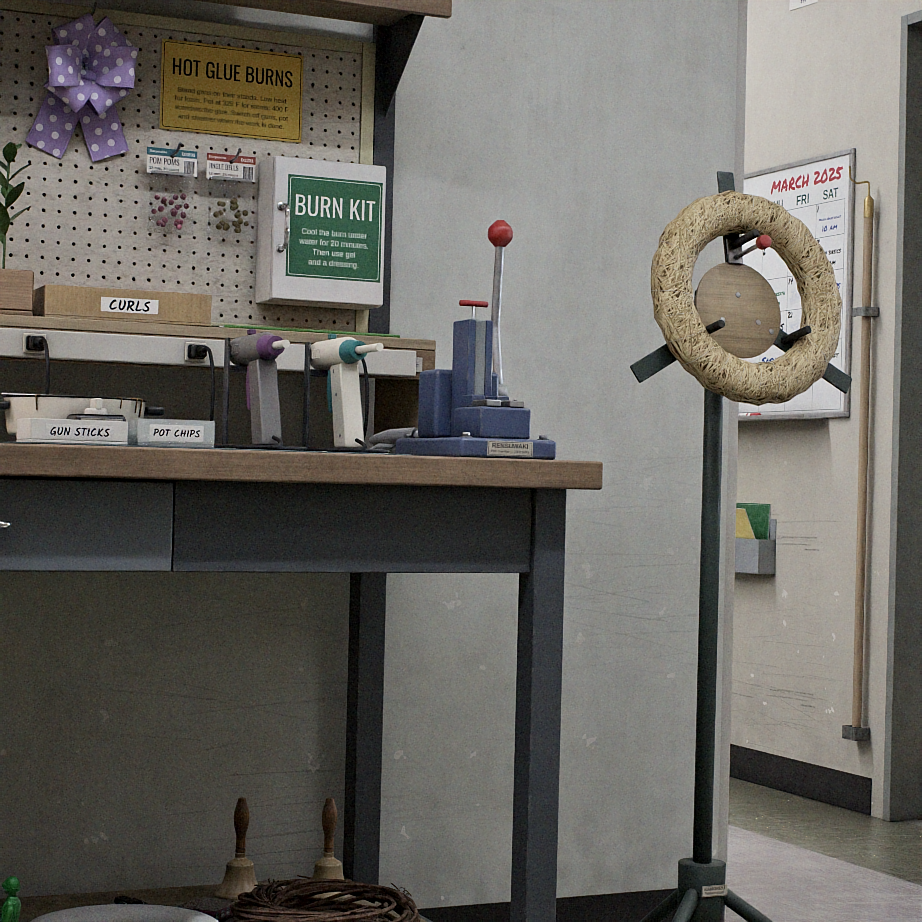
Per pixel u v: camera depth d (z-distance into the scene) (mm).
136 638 3158
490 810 3435
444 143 3393
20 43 3033
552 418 3486
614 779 3544
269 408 2550
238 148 3188
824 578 5257
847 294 5175
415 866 3373
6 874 3067
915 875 4262
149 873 3168
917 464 4982
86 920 2762
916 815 4985
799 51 5431
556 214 3489
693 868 3122
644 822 3572
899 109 4988
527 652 2663
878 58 5095
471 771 3419
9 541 2351
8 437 3067
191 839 3199
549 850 2663
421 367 3111
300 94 3232
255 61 3198
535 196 3470
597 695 3528
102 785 3134
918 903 3971
